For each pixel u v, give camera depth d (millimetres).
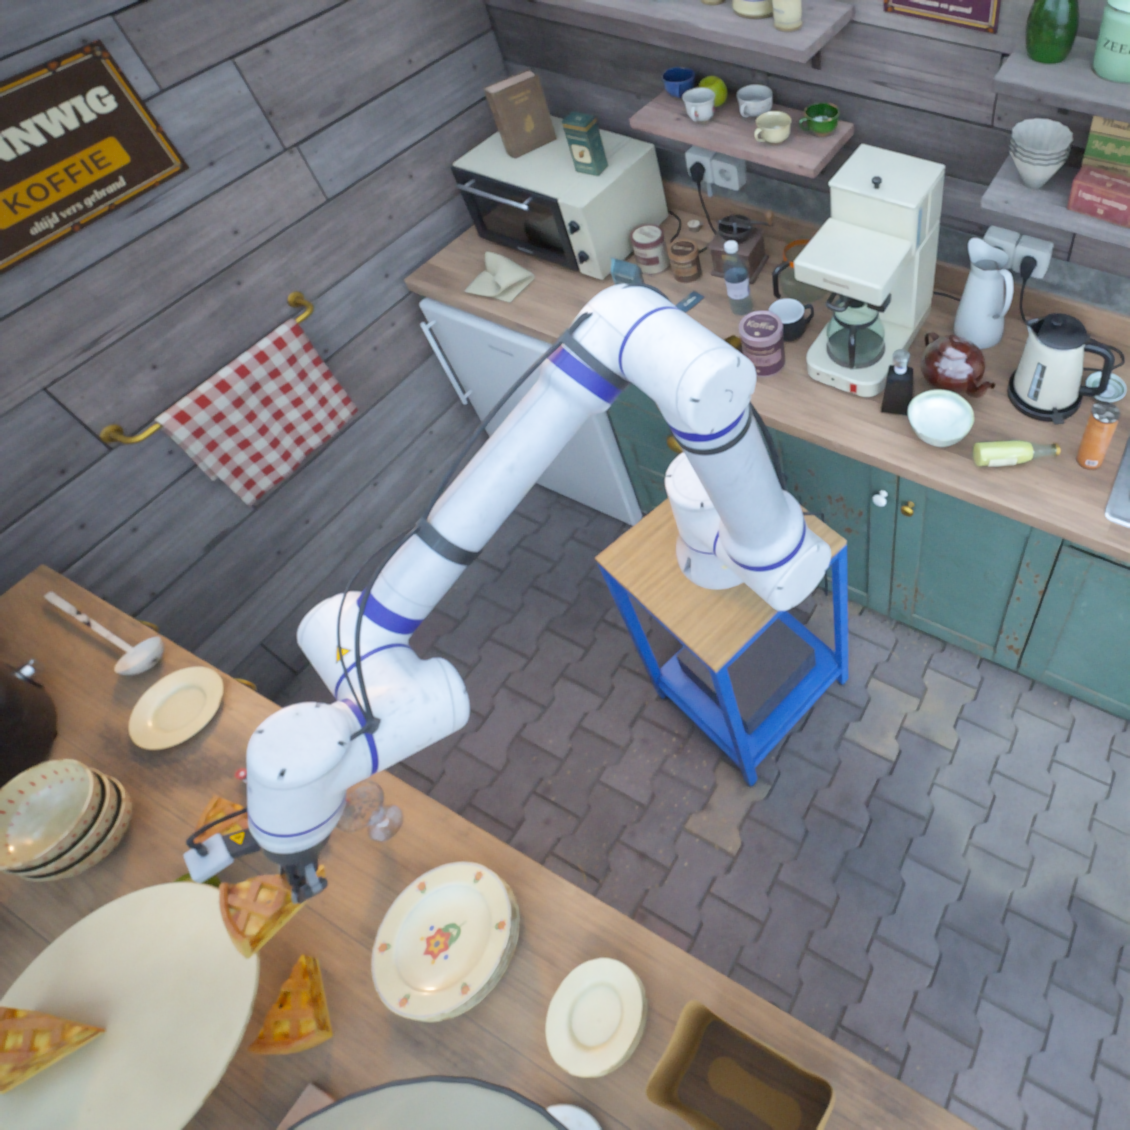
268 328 2039
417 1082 490
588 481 2681
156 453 1894
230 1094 1146
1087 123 1787
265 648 2410
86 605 1634
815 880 2128
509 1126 467
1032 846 2181
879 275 1757
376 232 2228
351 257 2184
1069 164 1875
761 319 2016
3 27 1426
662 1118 1130
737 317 2209
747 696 2190
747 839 2191
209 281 1880
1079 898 2105
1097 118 1700
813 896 2105
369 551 2579
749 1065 1167
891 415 1983
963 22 1746
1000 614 2210
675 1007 1210
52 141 1534
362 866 1331
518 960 1248
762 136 1956
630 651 2536
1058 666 2268
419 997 1174
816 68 1977
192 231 1810
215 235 1856
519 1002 1214
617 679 2478
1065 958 2018
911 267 1944
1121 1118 1823
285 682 2445
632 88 2291
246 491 2029
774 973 1998
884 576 2330
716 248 2240
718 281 2306
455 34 2250
